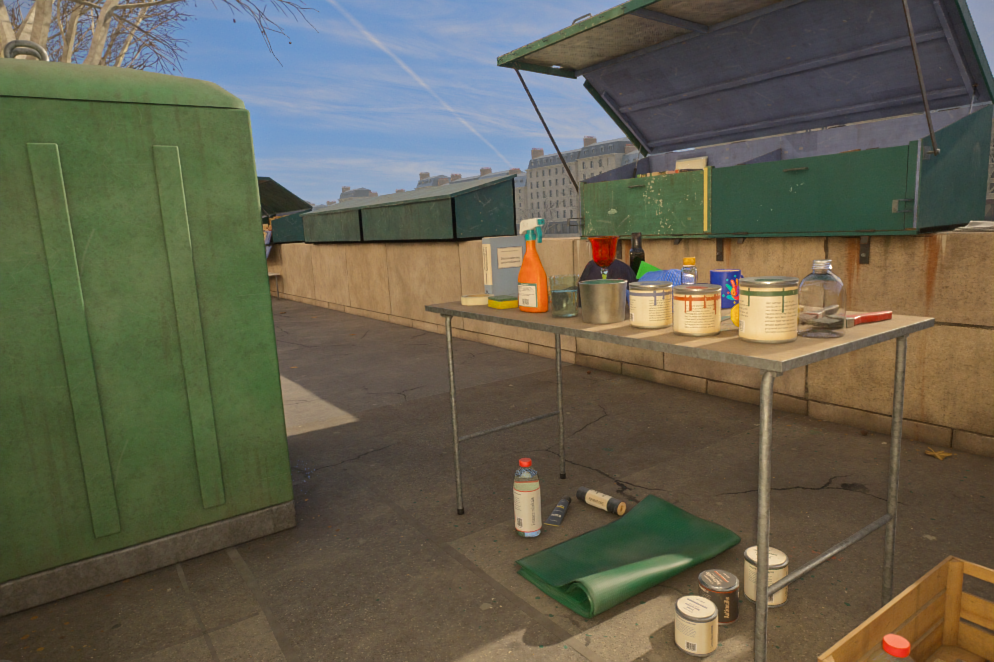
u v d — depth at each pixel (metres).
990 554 1.834
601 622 1.621
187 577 1.945
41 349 1.762
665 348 1.304
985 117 2.772
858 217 2.706
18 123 1.678
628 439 2.942
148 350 1.912
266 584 1.882
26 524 1.788
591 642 1.546
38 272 1.738
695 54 3.417
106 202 1.809
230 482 2.092
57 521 1.829
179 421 1.983
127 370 1.886
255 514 2.151
